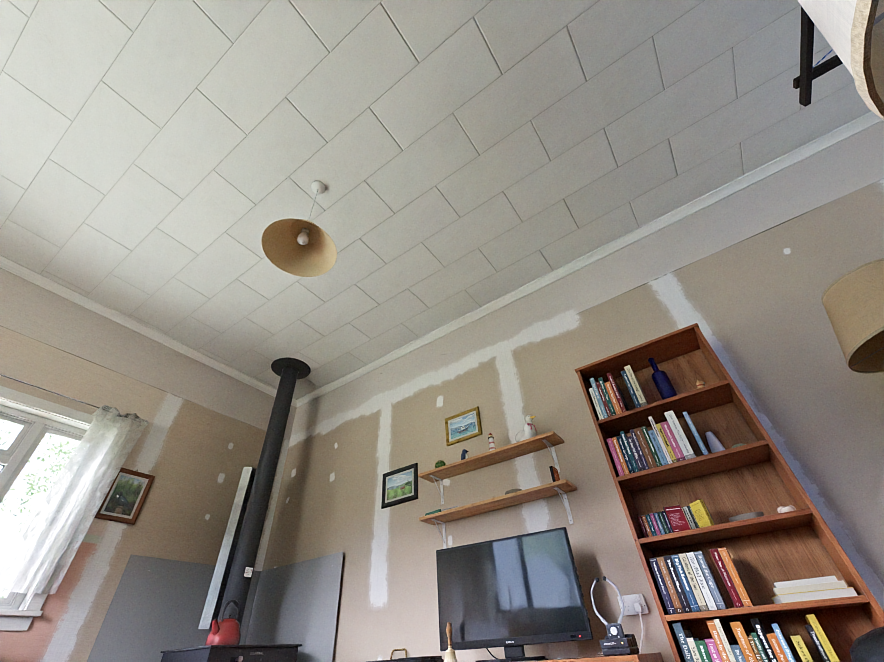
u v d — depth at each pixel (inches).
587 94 83.47
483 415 110.90
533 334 115.58
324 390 163.95
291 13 70.65
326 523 124.69
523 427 101.51
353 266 115.89
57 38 71.61
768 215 92.81
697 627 63.37
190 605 109.66
